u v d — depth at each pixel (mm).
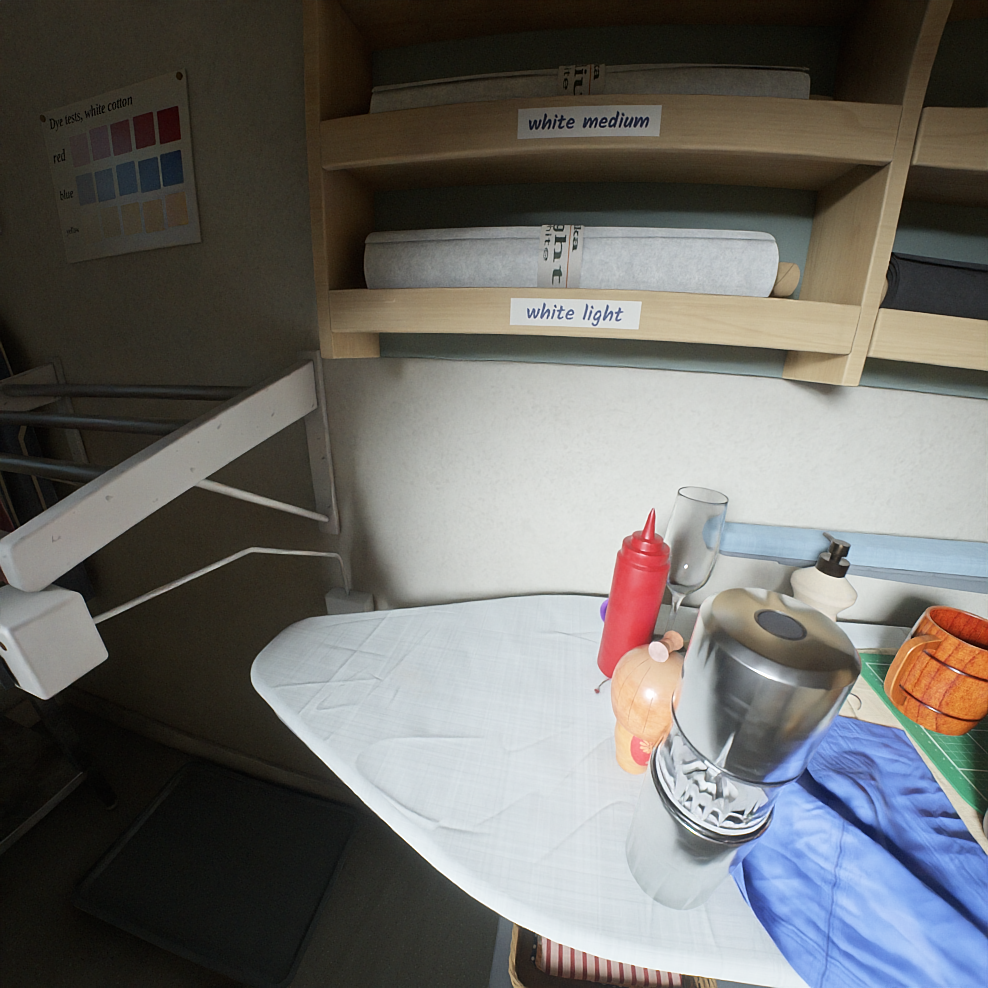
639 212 430
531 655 460
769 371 460
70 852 809
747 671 156
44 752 873
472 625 509
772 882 231
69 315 654
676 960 199
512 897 234
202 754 1091
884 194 287
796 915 210
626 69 323
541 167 400
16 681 242
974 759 300
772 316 338
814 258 393
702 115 295
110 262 599
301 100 463
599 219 441
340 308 415
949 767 296
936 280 320
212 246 556
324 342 434
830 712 148
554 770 324
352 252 448
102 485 302
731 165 358
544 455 569
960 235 364
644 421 525
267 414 492
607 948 207
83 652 268
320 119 355
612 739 353
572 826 279
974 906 205
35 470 357
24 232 613
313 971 675
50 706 782
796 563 461
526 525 614
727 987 481
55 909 705
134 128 507
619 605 392
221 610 840
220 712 1000
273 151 492
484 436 577
